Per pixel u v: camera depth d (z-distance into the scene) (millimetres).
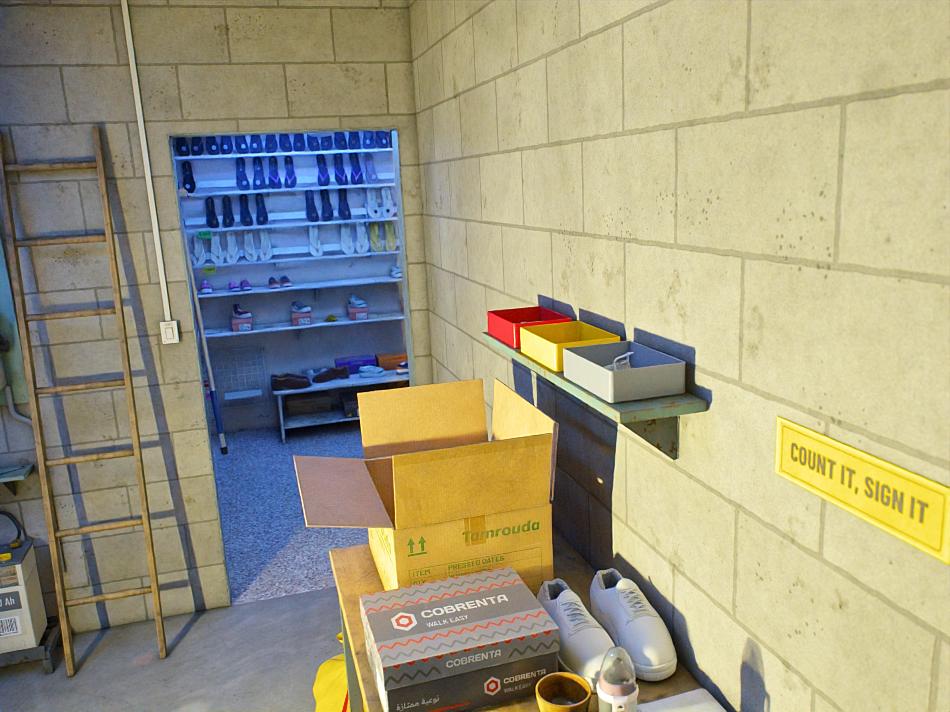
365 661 1629
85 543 3336
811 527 1146
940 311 889
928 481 928
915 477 946
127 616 3447
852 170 994
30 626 3087
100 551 3360
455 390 2153
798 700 1221
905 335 941
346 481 1897
